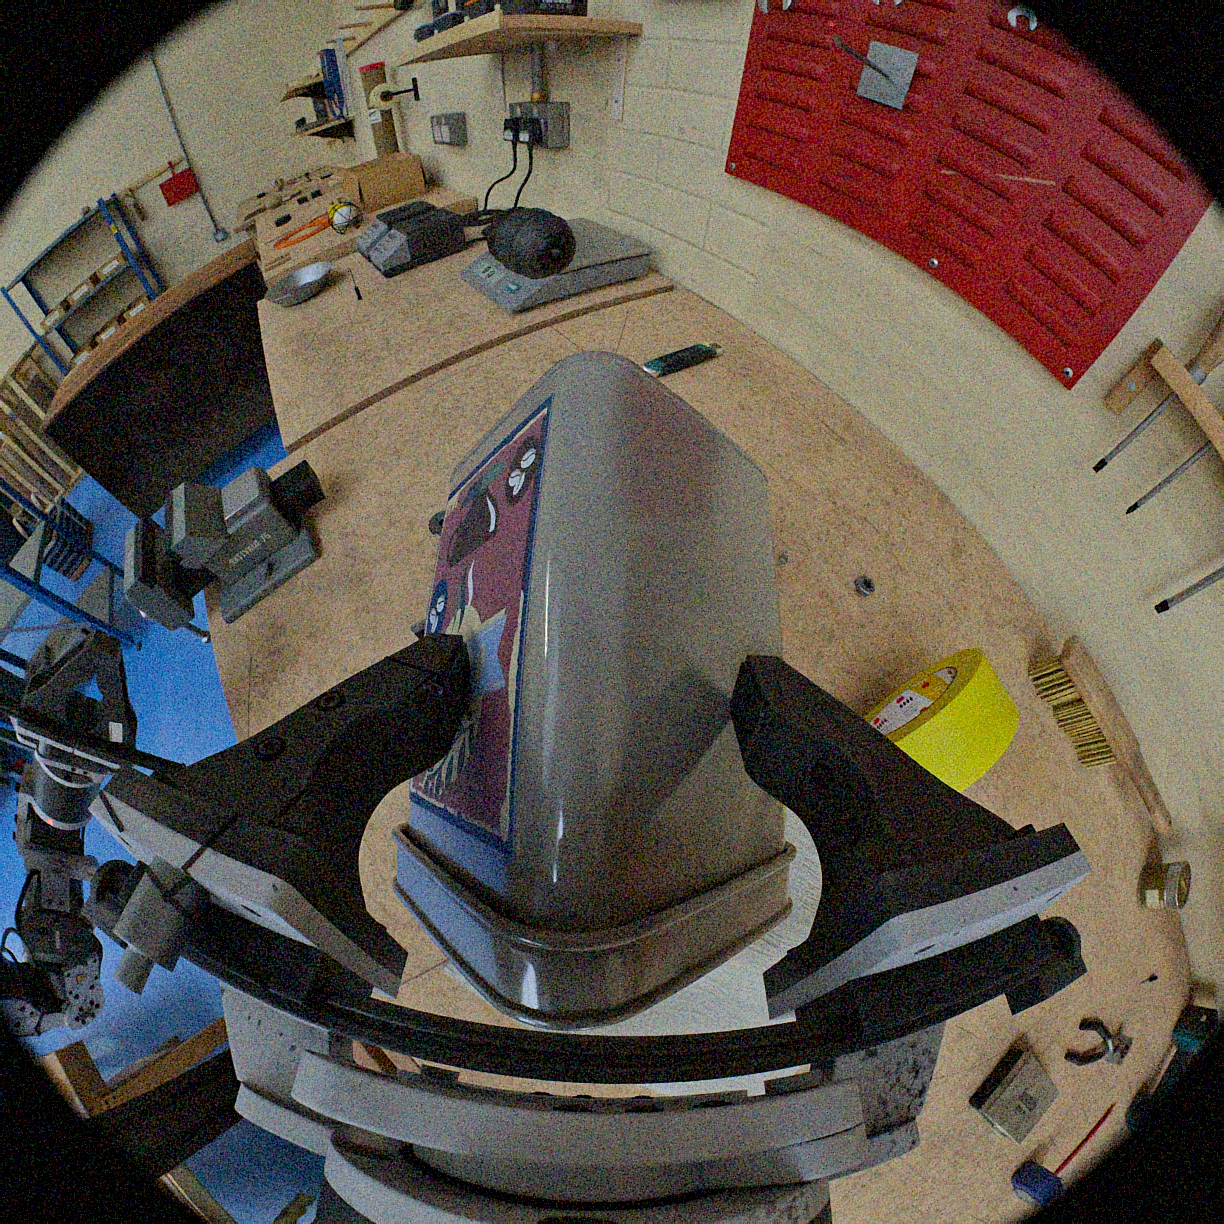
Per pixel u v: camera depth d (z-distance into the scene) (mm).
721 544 122
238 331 1042
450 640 99
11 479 990
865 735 77
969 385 314
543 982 63
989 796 279
